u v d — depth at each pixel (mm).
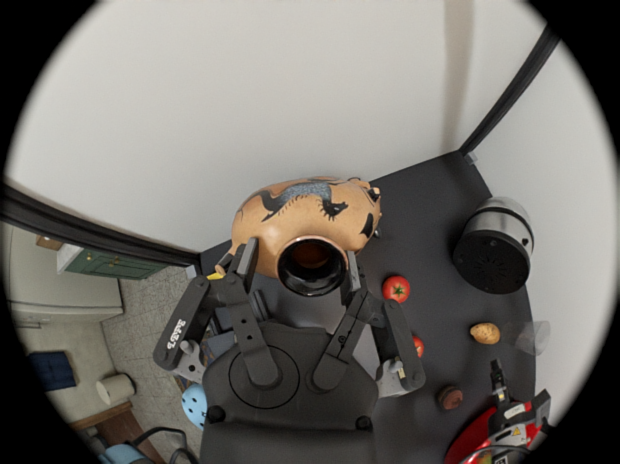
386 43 139
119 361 1186
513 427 90
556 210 233
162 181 203
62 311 608
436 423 308
